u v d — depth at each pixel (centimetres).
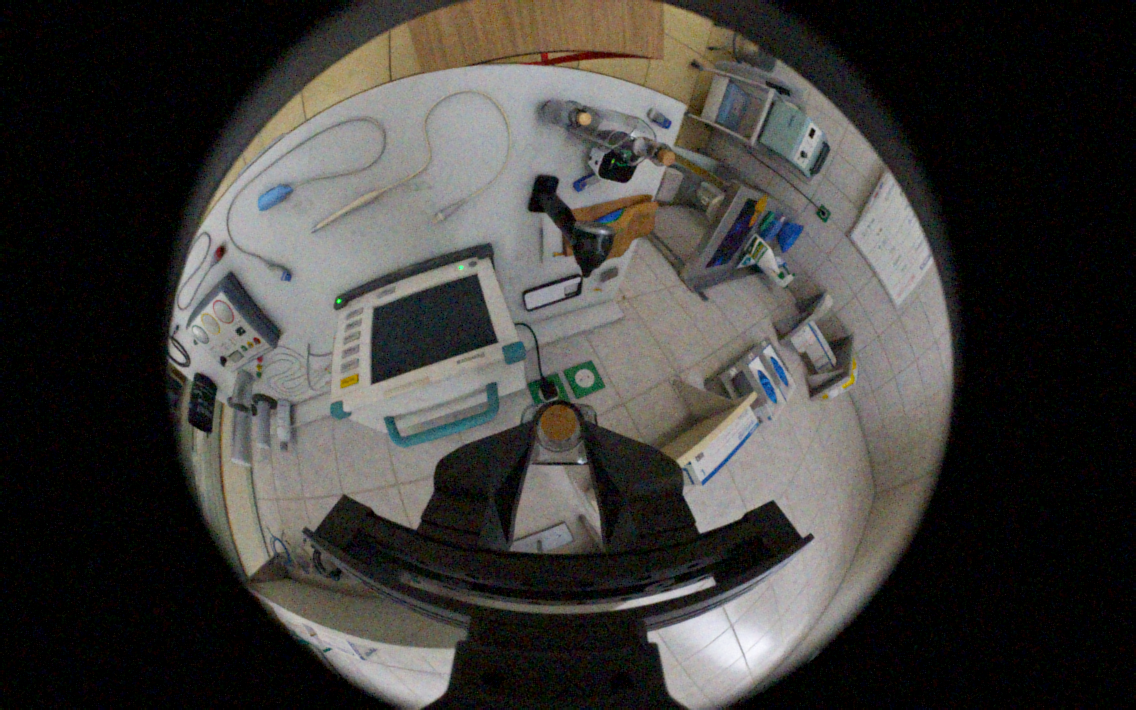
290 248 16.5
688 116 87.2
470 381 30.4
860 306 56.1
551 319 66.2
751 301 88.9
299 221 15.2
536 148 26.5
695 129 102.5
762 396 53.7
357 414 23.8
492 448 8.1
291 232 15.2
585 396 57.3
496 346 28.6
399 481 39.5
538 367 60.0
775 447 52.1
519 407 53.9
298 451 33.3
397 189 22.2
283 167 7.9
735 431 38.4
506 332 29.8
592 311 69.5
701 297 82.2
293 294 21.6
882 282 36.5
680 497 5.7
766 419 52.8
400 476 40.2
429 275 33.8
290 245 16.3
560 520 41.0
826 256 72.0
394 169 19.7
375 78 28.5
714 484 46.5
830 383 54.2
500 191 30.5
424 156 20.6
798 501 40.2
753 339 75.7
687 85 70.9
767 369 59.3
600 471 10.1
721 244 71.6
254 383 22.8
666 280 85.1
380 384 23.6
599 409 55.8
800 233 79.7
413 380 24.7
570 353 63.2
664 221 114.1
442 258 34.4
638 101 22.9
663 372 63.3
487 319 31.2
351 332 26.5
